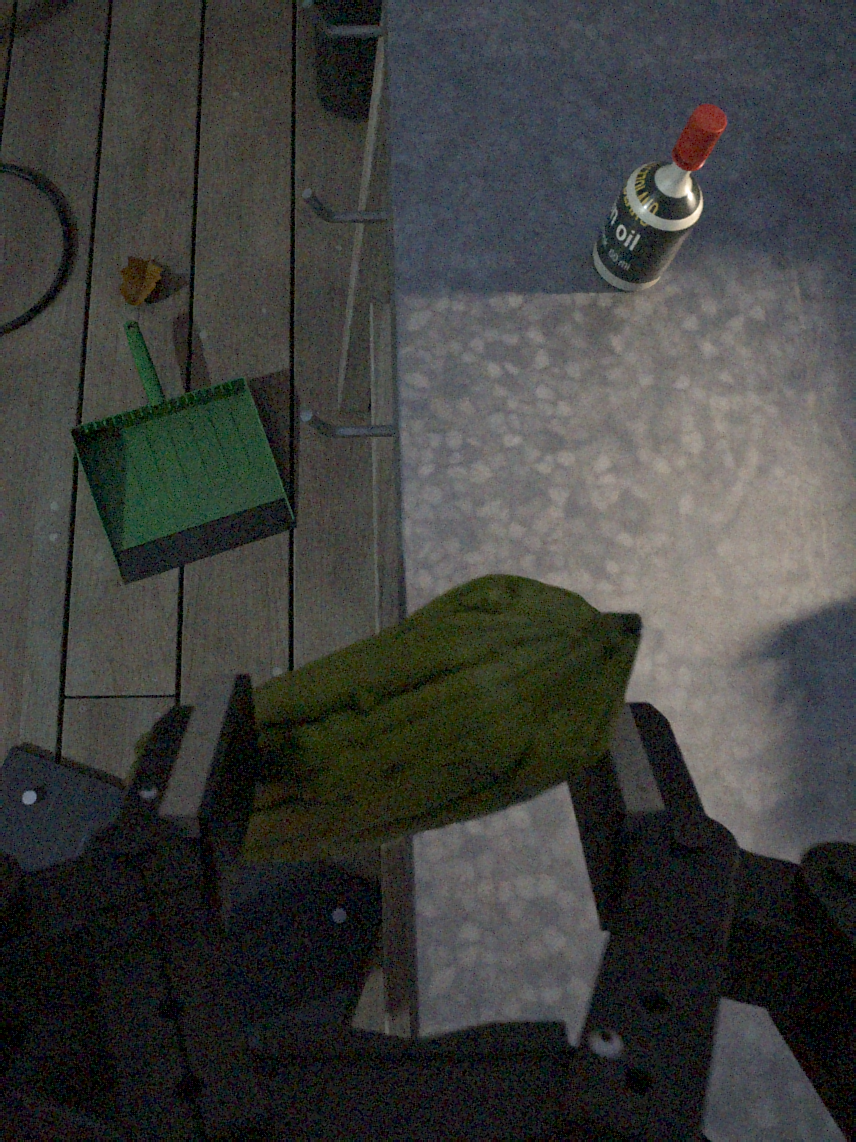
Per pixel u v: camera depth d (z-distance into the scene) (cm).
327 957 120.4
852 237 52.8
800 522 47.8
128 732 125.3
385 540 105.4
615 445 47.4
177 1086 8.6
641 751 13.9
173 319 141.2
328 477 138.2
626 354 48.8
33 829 119.4
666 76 53.9
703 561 46.5
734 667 45.3
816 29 56.6
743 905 11.8
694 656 45.1
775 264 51.6
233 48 155.0
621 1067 8.7
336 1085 9.2
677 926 10.9
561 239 50.1
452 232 49.3
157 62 152.4
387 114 51.6
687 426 48.3
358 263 105.0
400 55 51.7
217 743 14.1
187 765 13.6
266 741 16.7
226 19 156.3
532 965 40.5
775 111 54.4
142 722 125.9
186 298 142.4
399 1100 9.1
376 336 111.7
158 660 128.3
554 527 45.8
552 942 40.9
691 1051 8.9
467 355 47.5
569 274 49.6
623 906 11.2
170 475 134.6
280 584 133.2
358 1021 120.1
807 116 54.7
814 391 49.9
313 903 121.9
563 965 40.7
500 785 13.5
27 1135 41.5
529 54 53.0
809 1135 40.3
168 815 12.7
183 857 11.8
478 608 13.4
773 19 56.3
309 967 119.8
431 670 13.4
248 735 15.8
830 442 49.2
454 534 45.0
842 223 53.0
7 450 132.7
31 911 11.7
